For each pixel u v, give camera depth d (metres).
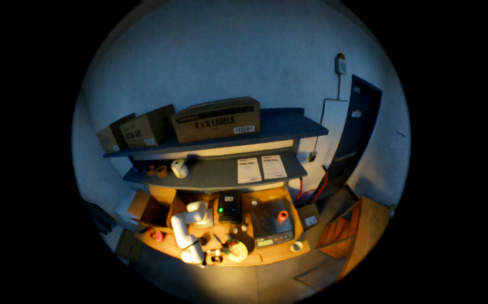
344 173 1.392
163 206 0.812
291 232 0.564
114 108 0.492
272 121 0.487
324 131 0.354
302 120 0.470
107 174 0.693
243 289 0.418
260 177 0.583
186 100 0.577
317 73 0.506
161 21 0.260
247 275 0.621
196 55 0.445
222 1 0.256
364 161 1.032
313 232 0.991
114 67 0.311
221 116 0.347
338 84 0.528
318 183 1.155
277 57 0.473
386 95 0.429
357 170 1.190
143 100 0.528
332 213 1.132
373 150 0.833
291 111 0.620
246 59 0.481
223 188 0.552
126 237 0.528
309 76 0.522
